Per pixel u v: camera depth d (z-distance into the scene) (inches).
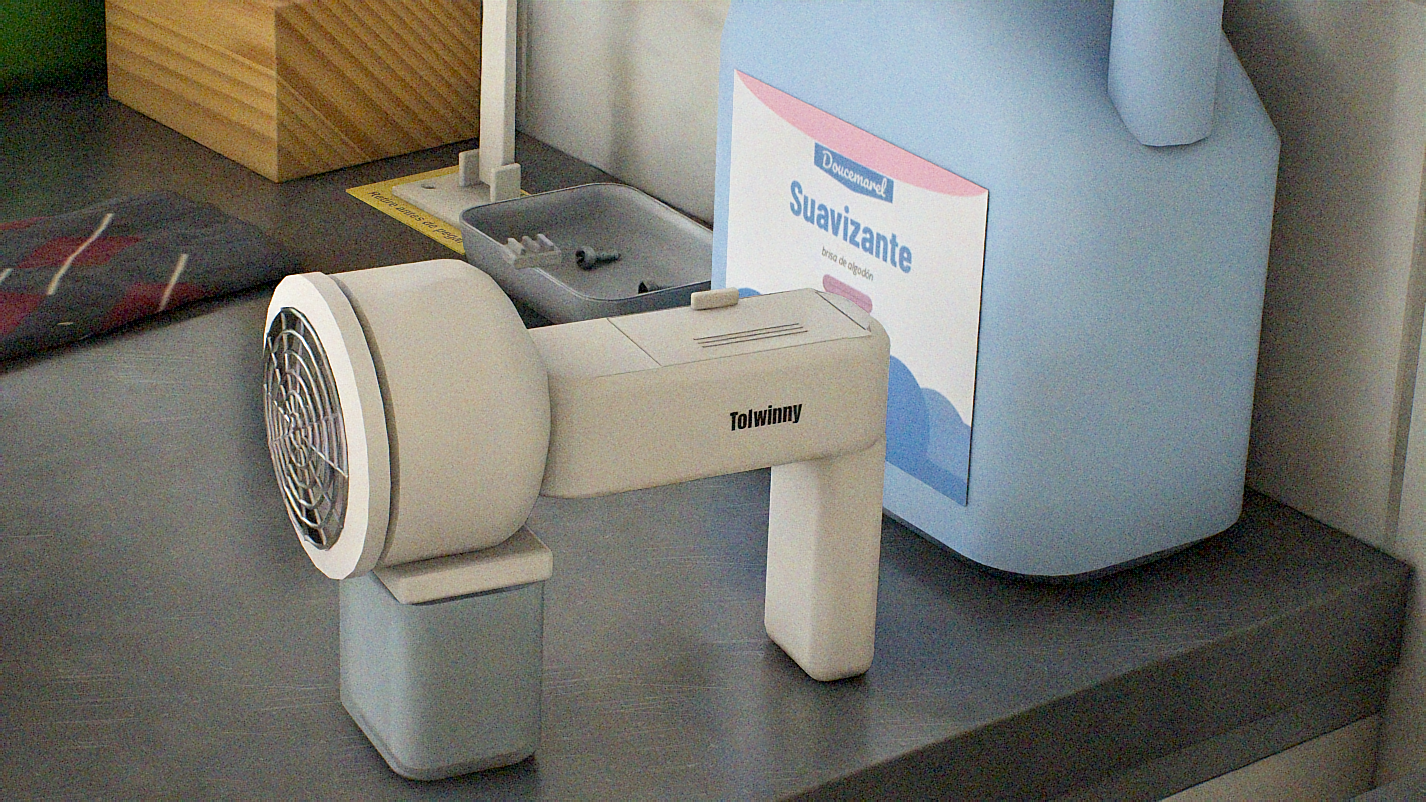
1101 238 34.16
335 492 30.28
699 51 44.96
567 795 31.78
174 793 31.56
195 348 41.04
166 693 33.28
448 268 30.94
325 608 35.02
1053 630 35.15
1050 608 35.60
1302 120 36.74
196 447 38.48
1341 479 37.46
